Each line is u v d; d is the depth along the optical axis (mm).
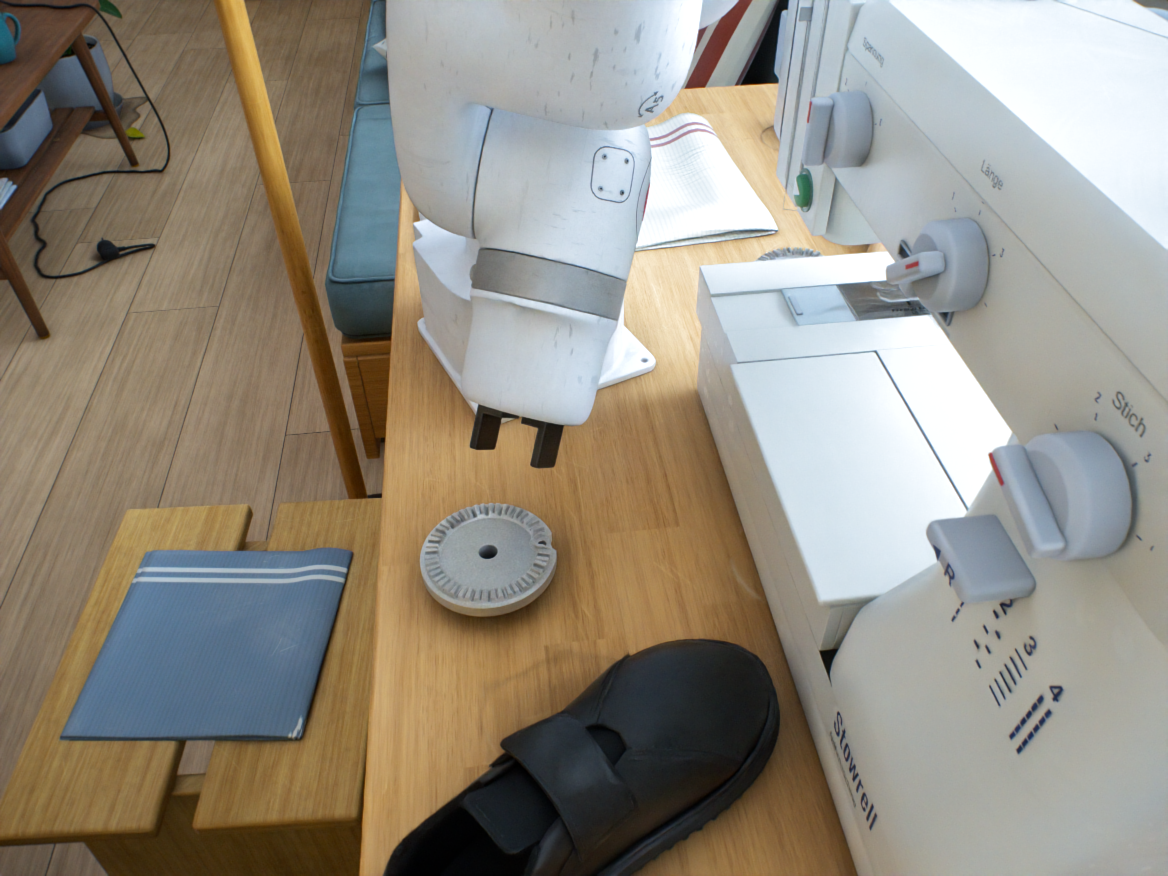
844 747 371
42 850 1133
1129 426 231
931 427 448
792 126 459
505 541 493
